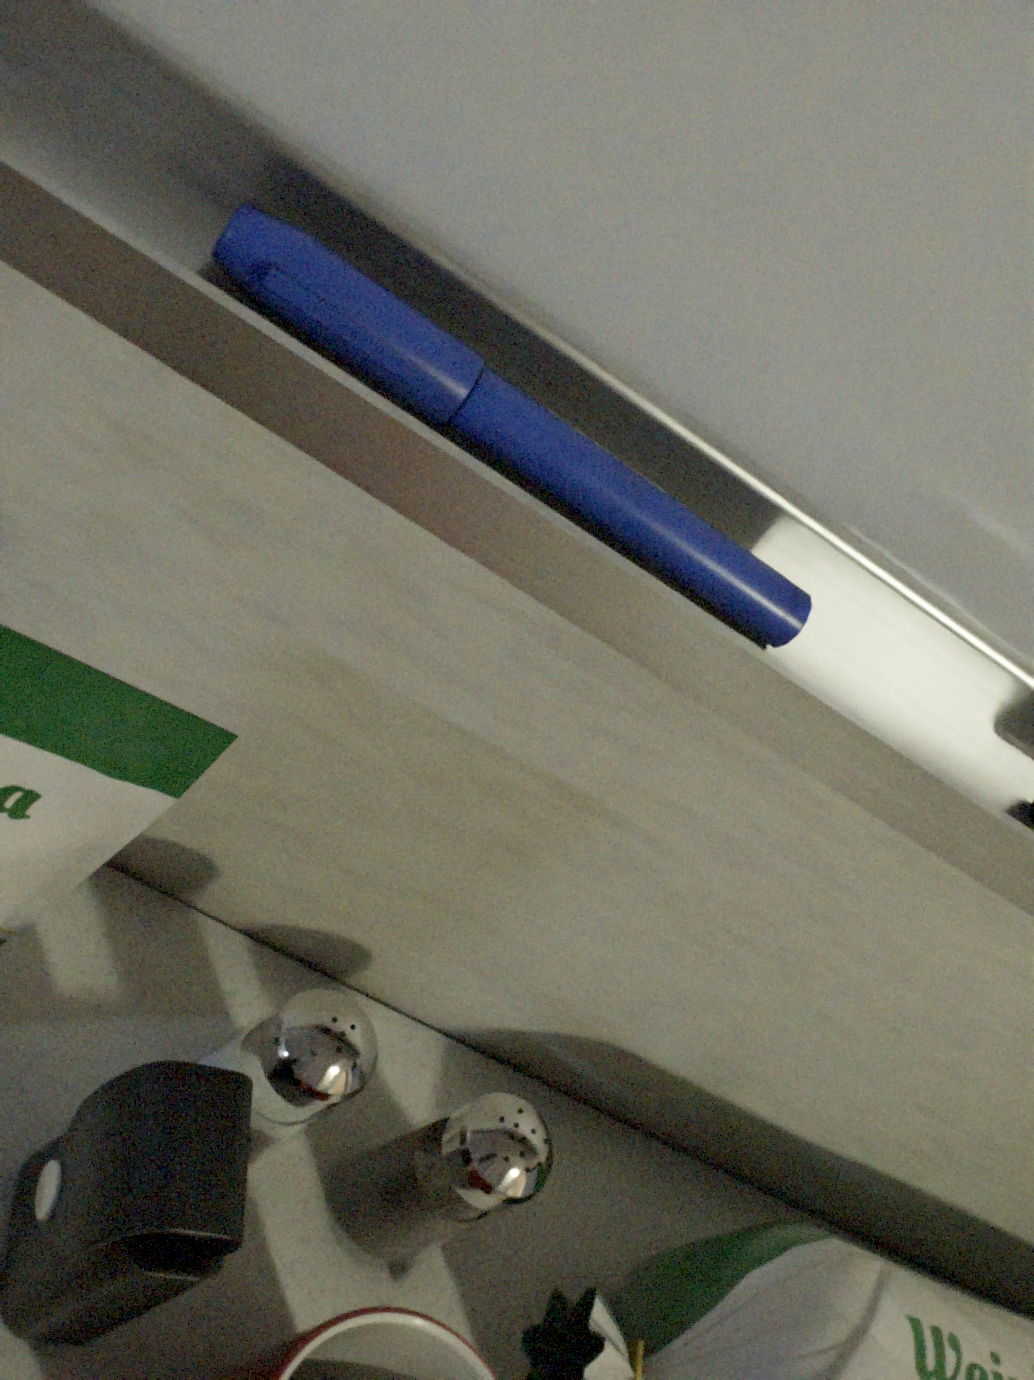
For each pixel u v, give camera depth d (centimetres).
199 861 47.9
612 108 25.2
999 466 29.2
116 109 26.3
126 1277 33.8
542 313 28.4
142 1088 33.8
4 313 32.5
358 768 42.6
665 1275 46.8
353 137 26.4
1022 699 33.3
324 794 43.9
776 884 43.2
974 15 22.9
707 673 28.1
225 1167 33.3
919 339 27.4
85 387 33.7
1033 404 28.0
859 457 29.7
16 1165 42.1
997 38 23.1
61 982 45.7
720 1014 49.2
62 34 25.3
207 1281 43.6
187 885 49.2
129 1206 32.3
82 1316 36.8
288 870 47.3
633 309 28.1
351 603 37.5
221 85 26.0
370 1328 36.8
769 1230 45.6
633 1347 43.2
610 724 39.2
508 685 38.7
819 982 46.7
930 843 30.7
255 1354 36.9
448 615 37.2
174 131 26.4
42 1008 44.9
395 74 25.4
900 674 33.0
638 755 39.9
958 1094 50.4
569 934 47.2
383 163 26.7
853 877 42.3
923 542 31.0
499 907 46.7
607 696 38.4
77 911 47.2
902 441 29.2
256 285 25.6
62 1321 37.3
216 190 27.2
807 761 29.5
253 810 45.2
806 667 30.9
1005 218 25.3
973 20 23.0
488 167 26.4
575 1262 51.6
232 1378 36.2
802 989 47.2
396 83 25.5
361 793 43.5
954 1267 61.4
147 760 31.8
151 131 26.5
